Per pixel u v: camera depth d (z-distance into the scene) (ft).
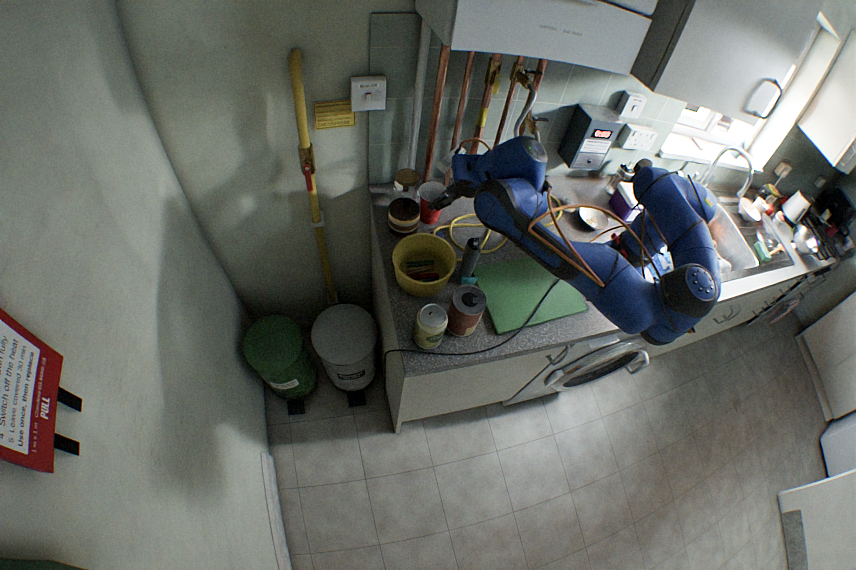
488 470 5.045
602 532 4.565
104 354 1.606
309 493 4.588
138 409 1.871
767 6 1.204
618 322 2.026
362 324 4.558
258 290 4.758
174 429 2.310
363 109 2.754
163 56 1.879
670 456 5.277
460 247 3.283
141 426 1.855
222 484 2.917
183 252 3.015
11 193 0.844
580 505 4.808
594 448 5.322
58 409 1.094
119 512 1.320
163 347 2.413
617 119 3.142
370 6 2.094
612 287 1.985
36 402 0.862
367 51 2.423
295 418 5.146
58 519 0.829
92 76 1.343
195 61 2.033
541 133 3.478
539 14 1.540
